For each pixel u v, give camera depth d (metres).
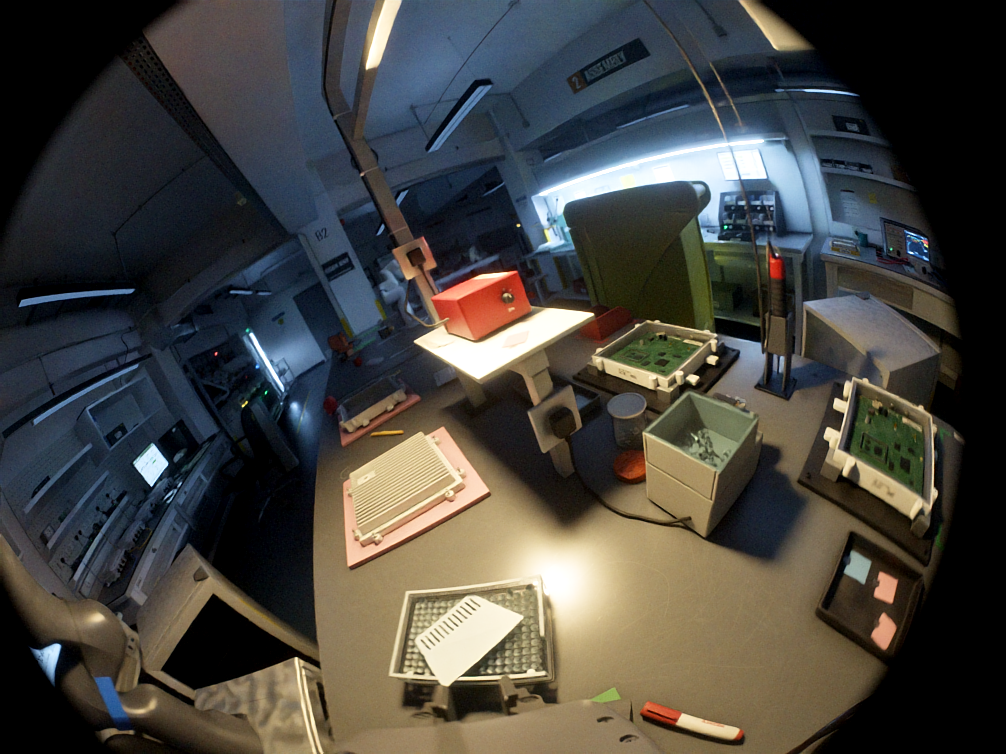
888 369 0.232
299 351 8.245
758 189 1.315
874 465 0.169
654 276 1.263
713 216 1.898
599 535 0.430
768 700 0.103
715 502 0.294
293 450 3.449
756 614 0.204
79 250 0.847
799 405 0.387
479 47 1.495
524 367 0.457
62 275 0.800
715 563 0.296
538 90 2.322
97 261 1.199
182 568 0.748
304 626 1.367
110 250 1.282
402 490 0.637
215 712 0.228
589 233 1.352
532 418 0.477
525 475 0.612
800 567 0.204
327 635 0.428
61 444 0.926
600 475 0.529
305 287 7.757
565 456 0.542
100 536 0.969
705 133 1.278
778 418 0.402
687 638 0.238
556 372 0.907
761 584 0.230
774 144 0.894
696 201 0.870
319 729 0.295
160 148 0.858
